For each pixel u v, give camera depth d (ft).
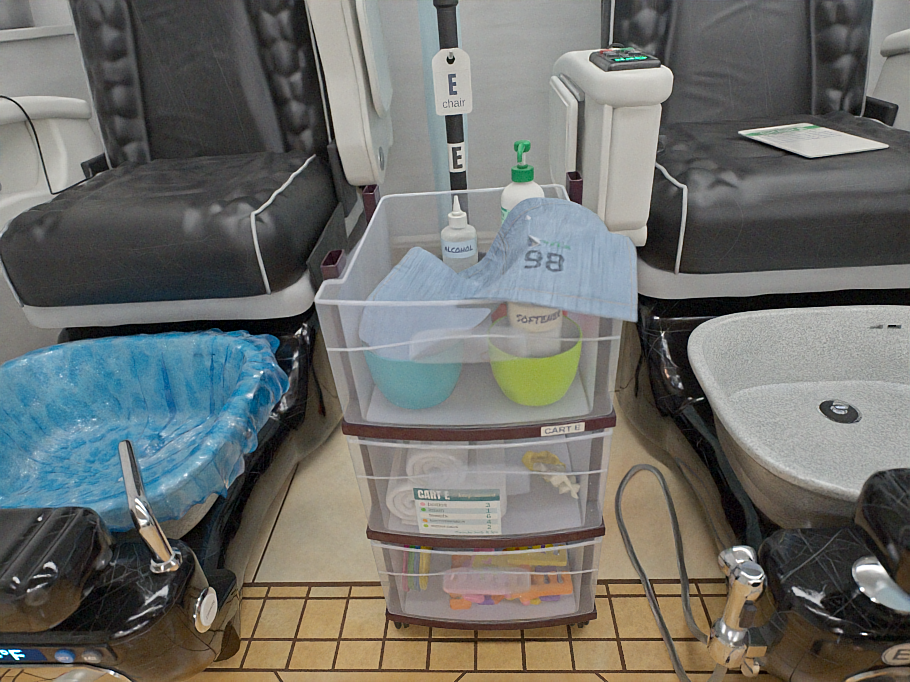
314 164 4.254
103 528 2.047
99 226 3.323
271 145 4.437
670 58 4.138
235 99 4.289
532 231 2.196
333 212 4.397
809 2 3.990
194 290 3.412
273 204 3.471
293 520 3.777
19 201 3.849
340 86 4.002
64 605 1.864
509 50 5.719
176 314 3.617
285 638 3.083
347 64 3.911
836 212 2.997
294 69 4.166
